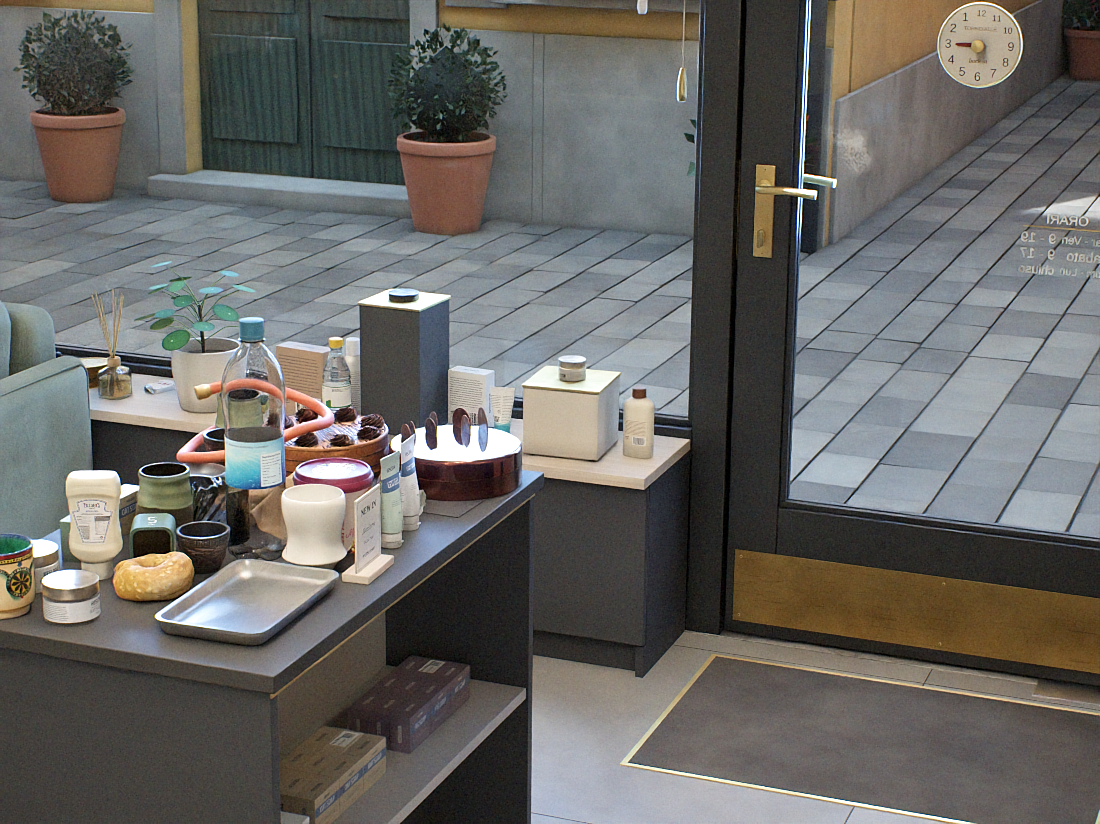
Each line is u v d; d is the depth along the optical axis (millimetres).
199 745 2684
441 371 4815
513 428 4862
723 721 4428
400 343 4717
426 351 4735
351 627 2795
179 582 2836
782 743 4328
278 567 2921
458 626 3503
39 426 4727
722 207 4633
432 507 3230
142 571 2830
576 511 4610
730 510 4821
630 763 4231
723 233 4647
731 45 4536
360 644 3468
